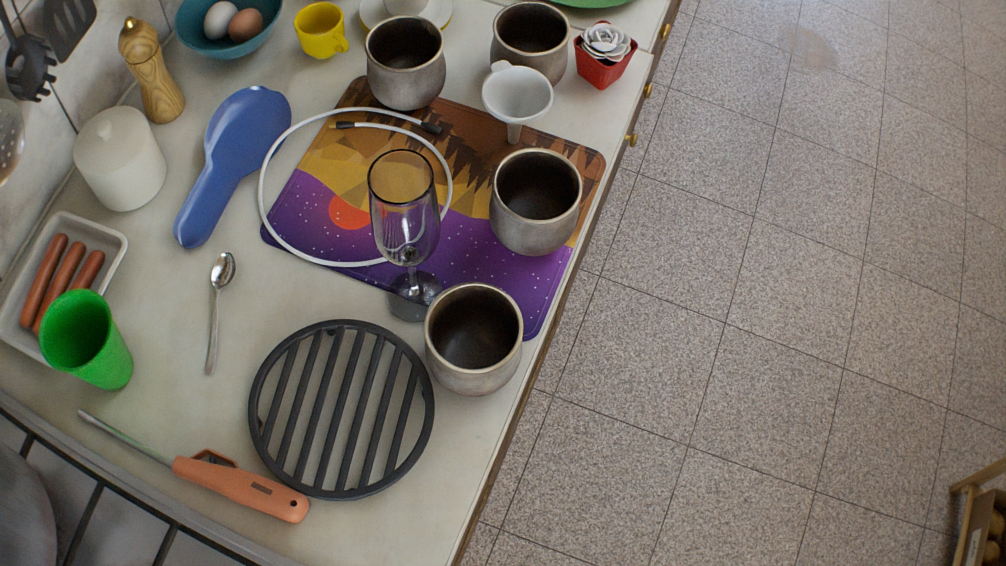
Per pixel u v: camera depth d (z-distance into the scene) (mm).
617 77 946
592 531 1586
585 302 1816
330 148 886
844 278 1876
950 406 1731
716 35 2219
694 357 1767
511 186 840
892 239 1936
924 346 1801
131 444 713
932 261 1913
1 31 638
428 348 720
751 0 2302
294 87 928
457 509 718
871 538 1586
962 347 1804
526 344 794
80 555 665
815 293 1853
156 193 851
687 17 2245
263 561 681
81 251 798
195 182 842
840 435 1694
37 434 687
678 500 1620
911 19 2342
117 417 737
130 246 823
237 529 697
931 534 1587
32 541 572
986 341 1814
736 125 2069
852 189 1999
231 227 839
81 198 849
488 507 1600
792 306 1835
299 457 715
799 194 1980
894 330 1818
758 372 1756
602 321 1797
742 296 1841
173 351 772
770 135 2062
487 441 749
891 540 1583
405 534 705
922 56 2262
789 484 1641
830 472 1654
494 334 782
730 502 1621
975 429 1705
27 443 669
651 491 1627
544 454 1655
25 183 783
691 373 1750
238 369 768
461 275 822
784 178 2000
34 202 812
